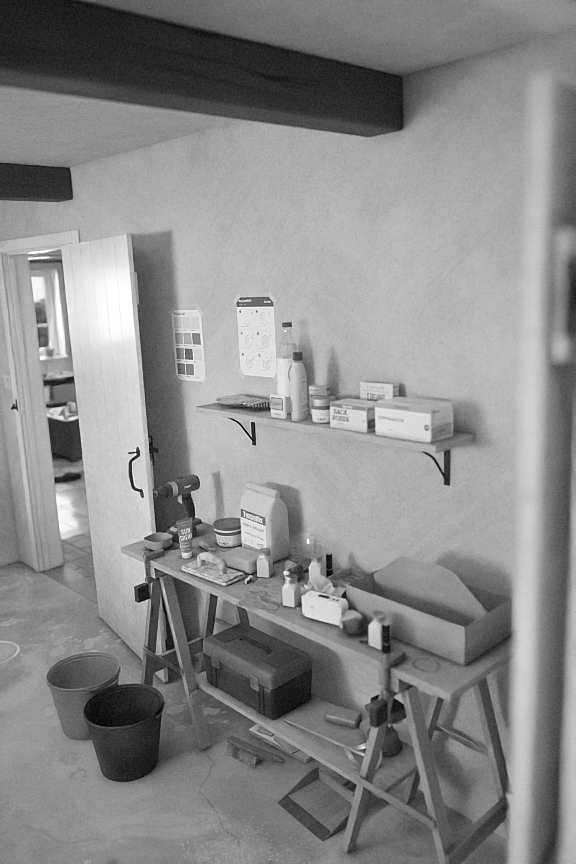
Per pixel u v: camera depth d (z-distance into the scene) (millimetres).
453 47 1879
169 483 2956
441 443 2062
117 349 3180
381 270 2312
